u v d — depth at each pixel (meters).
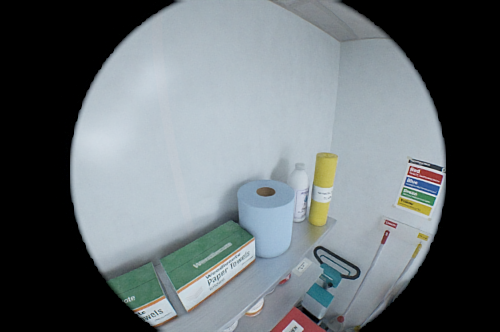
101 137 0.307
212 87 0.447
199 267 0.364
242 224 0.499
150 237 0.438
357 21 0.559
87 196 0.310
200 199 0.520
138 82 0.326
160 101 0.369
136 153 0.365
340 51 0.854
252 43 0.487
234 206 0.630
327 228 0.617
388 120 0.786
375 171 0.904
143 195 0.400
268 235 0.465
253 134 0.596
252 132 0.590
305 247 0.536
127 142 0.346
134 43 0.291
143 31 0.293
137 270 0.343
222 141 0.517
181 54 0.367
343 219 1.140
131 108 0.333
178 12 0.324
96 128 0.295
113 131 0.320
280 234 0.476
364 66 0.791
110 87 0.291
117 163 0.342
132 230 0.399
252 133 0.591
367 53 0.757
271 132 0.657
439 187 0.660
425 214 0.739
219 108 0.480
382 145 0.842
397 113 0.745
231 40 0.439
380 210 0.932
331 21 0.607
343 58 0.856
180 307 0.355
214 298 0.383
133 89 0.324
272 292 0.685
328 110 0.928
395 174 0.826
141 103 0.344
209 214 0.560
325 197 0.582
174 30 0.337
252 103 0.555
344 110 0.945
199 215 0.534
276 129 0.672
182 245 0.518
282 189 0.524
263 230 0.459
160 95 0.365
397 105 0.734
